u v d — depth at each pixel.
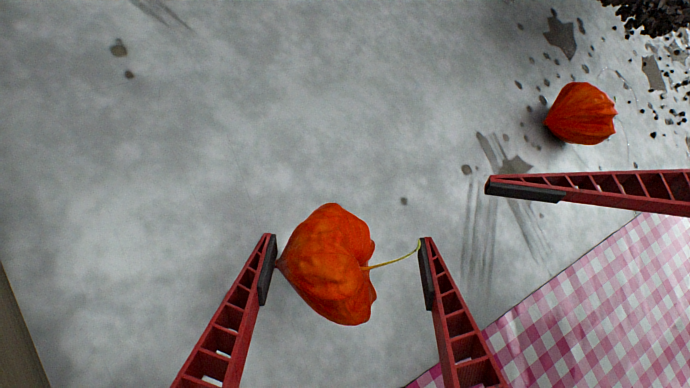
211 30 0.260
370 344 0.249
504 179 0.201
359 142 0.283
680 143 0.447
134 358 0.200
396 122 0.300
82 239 0.204
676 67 0.486
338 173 0.270
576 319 0.319
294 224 0.249
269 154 0.254
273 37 0.276
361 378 0.242
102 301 0.200
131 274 0.208
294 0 0.291
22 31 0.216
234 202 0.238
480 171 0.320
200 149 0.238
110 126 0.222
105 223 0.209
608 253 0.353
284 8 0.286
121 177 0.218
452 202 0.301
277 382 0.223
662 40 0.489
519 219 0.324
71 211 0.205
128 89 0.230
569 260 0.334
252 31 0.271
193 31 0.255
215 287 0.222
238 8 0.271
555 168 0.356
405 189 0.288
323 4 0.300
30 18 0.220
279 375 0.224
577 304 0.323
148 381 0.200
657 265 0.375
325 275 0.168
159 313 0.209
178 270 0.217
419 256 0.191
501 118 0.345
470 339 0.148
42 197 0.201
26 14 0.219
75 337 0.192
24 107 0.208
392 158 0.290
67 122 0.214
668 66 0.477
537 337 0.299
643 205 0.197
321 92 0.281
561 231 0.339
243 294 0.166
